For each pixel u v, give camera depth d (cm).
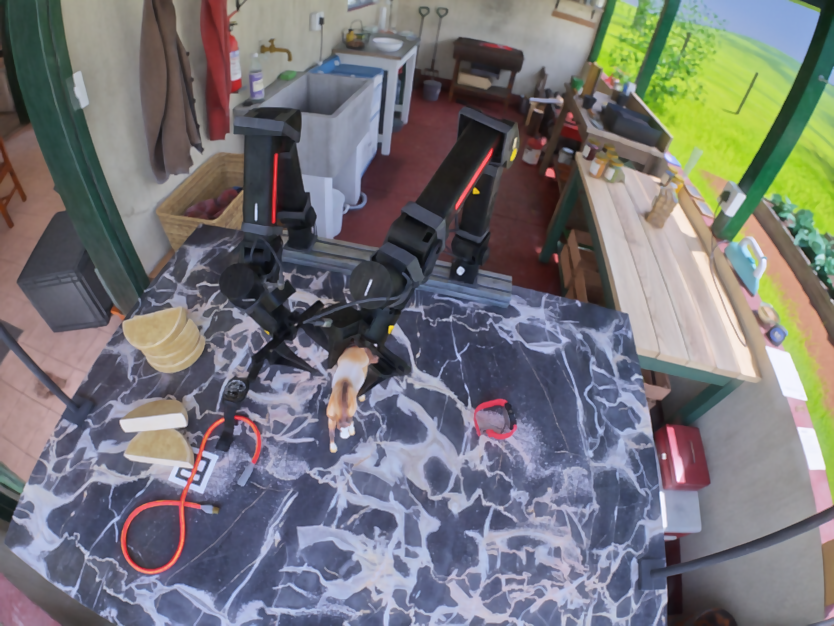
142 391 69.2
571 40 384.7
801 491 79.8
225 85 134.2
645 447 76.1
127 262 124.5
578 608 54.3
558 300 101.7
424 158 327.3
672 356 111.0
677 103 627.8
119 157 106.5
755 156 126.1
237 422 69.0
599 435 77.1
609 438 76.8
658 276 136.5
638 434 78.1
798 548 72.3
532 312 97.5
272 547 56.0
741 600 85.2
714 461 125.5
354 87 210.8
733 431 119.6
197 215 141.1
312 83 211.6
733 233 148.2
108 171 103.5
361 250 99.0
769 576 78.6
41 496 50.4
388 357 57.8
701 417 140.9
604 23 351.7
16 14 48.0
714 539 110.6
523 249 261.2
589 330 96.3
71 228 163.5
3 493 72.0
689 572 116.3
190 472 61.2
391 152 327.5
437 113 404.3
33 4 47.6
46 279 142.7
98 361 71.2
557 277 247.4
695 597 107.0
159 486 58.3
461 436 73.8
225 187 175.0
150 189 127.7
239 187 170.9
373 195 279.5
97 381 68.3
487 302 96.6
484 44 377.2
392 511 63.0
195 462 62.0
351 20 272.9
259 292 62.2
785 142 110.0
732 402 124.2
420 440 72.3
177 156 117.4
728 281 139.9
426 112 402.2
